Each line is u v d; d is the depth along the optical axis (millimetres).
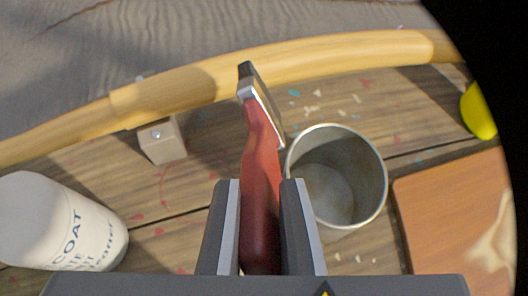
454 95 270
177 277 63
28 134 347
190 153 384
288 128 351
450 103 273
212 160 375
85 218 288
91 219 299
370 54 246
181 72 300
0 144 352
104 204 411
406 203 285
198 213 374
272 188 126
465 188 254
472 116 233
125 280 66
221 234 88
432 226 270
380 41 235
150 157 366
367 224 311
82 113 331
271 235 105
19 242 231
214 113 381
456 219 258
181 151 366
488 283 231
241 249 101
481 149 253
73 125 334
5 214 218
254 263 99
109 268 381
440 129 281
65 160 437
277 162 155
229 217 94
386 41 232
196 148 383
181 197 382
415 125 295
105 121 331
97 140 426
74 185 428
